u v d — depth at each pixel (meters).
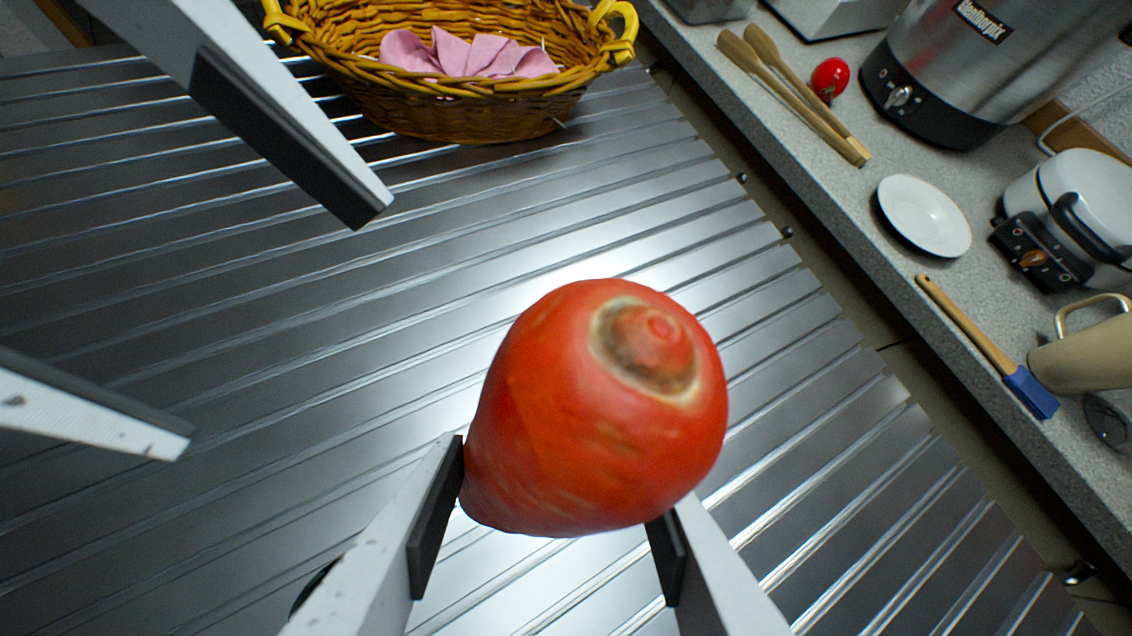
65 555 0.265
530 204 0.464
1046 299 0.525
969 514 0.417
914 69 0.574
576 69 0.417
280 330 0.364
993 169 0.638
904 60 0.583
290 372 0.339
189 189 0.392
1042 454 0.439
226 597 0.271
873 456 0.411
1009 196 0.562
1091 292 0.551
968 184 0.605
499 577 0.316
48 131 0.389
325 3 0.407
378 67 0.365
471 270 0.413
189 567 0.283
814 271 0.633
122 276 0.345
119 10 0.055
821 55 0.685
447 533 0.312
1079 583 0.462
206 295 0.352
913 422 0.438
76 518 0.273
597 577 0.329
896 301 0.511
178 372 0.323
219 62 0.056
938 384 0.539
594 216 0.475
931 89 0.568
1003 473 0.511
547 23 0.492
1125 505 0.409
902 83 0.594
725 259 0.486
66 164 0.378
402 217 0.430
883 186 0.529
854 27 0.709
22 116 0.391
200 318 0.343
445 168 0.463
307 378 0.340
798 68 0.651
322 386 0.339
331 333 0.359
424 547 0.065
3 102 0.396
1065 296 0.536
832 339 0.465
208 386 0.323
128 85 0.434
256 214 0.394
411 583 0.063
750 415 0.417
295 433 0.321
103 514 0.276
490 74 0.473
